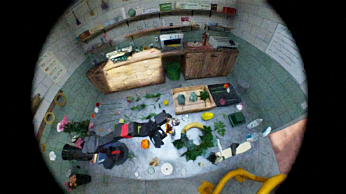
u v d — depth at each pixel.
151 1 1.134
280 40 0.605
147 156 0.645
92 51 1.693
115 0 0.959
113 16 1.214
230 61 1.862
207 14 1.391
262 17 0.721
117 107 0.957
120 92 2.406
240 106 0.805
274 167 0.833
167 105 0.920
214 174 1.095
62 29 0.807
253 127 0.657
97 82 1.927
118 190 1.017
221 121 0.751
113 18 1.248
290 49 0.500
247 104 1.705
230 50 1.613
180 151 0.650
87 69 1.757
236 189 0.860
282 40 0.572
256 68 1.279
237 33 1.474
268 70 1.013
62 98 1.053
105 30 1.405
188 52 1.648
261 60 1.109
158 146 0.328
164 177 0.542
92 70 1.733
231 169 1.081
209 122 0.763
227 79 2.291
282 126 0.807
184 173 0.522
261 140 1.221
